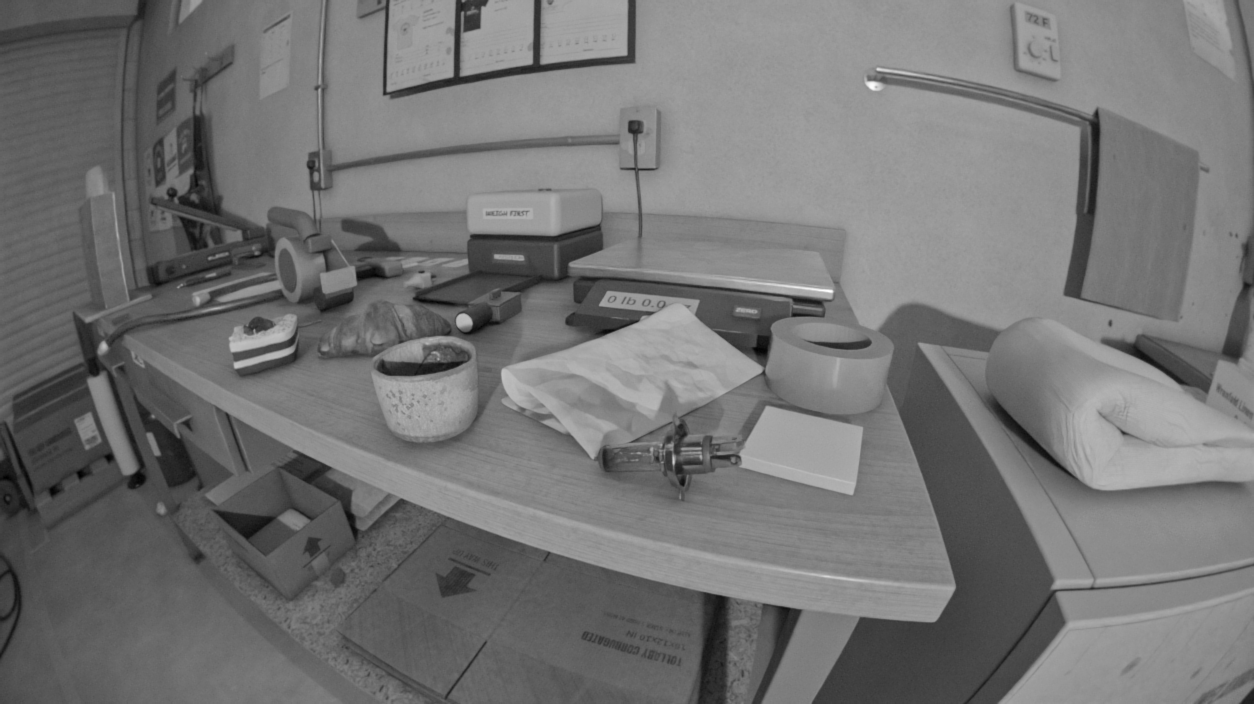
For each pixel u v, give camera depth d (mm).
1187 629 104
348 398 365
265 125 1238
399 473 282
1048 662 152
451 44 870
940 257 752
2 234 916
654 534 232
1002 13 542
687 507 253
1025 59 540
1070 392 233
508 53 847
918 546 208
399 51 915
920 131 692
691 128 840
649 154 842
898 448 300
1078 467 226
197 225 1382
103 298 645
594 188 945
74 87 1156
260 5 1092
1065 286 661
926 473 439
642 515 247
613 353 410
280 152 1244
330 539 974
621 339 432
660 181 895
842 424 318
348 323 451
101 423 1246
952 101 649
